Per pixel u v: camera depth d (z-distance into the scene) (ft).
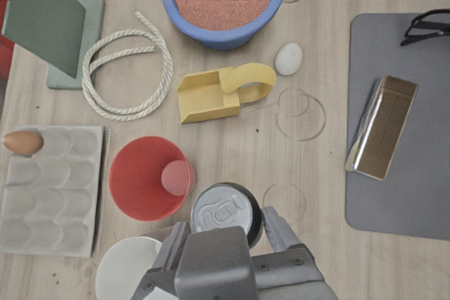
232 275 0.201
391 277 0.970
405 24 1.093
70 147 1.124
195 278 0.203
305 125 1.089
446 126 1.016
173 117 1.157
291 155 1.077
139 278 0.876
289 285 0.239
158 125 1.159
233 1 0.969
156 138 0.747
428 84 1.047
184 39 1.210
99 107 1.187
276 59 1.049
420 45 1.073
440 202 0.978
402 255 0.977
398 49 1.081
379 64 1.080
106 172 1.144
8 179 1.113
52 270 1.112
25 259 1.132
